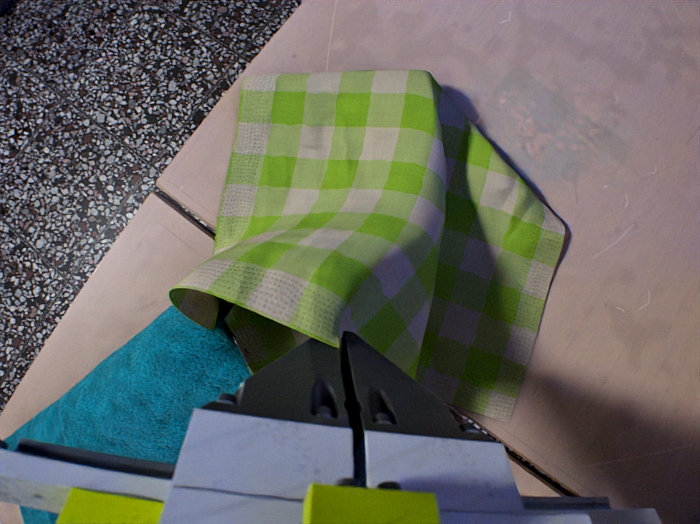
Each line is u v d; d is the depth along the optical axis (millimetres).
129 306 245
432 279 208
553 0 255
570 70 249
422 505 80
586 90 247
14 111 1082
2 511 235
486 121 248
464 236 238
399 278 188
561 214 240
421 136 223
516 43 252
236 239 239
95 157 1053
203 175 251
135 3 1101
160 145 1048
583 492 222
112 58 1084
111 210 1035
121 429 202
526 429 228
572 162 242
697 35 249
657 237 236
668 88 246
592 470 223
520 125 246
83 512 79
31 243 1036
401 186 217
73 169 1052
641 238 236
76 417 210
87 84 1078
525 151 245
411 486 94
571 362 231
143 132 1054
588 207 239
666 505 219
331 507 76
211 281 171
